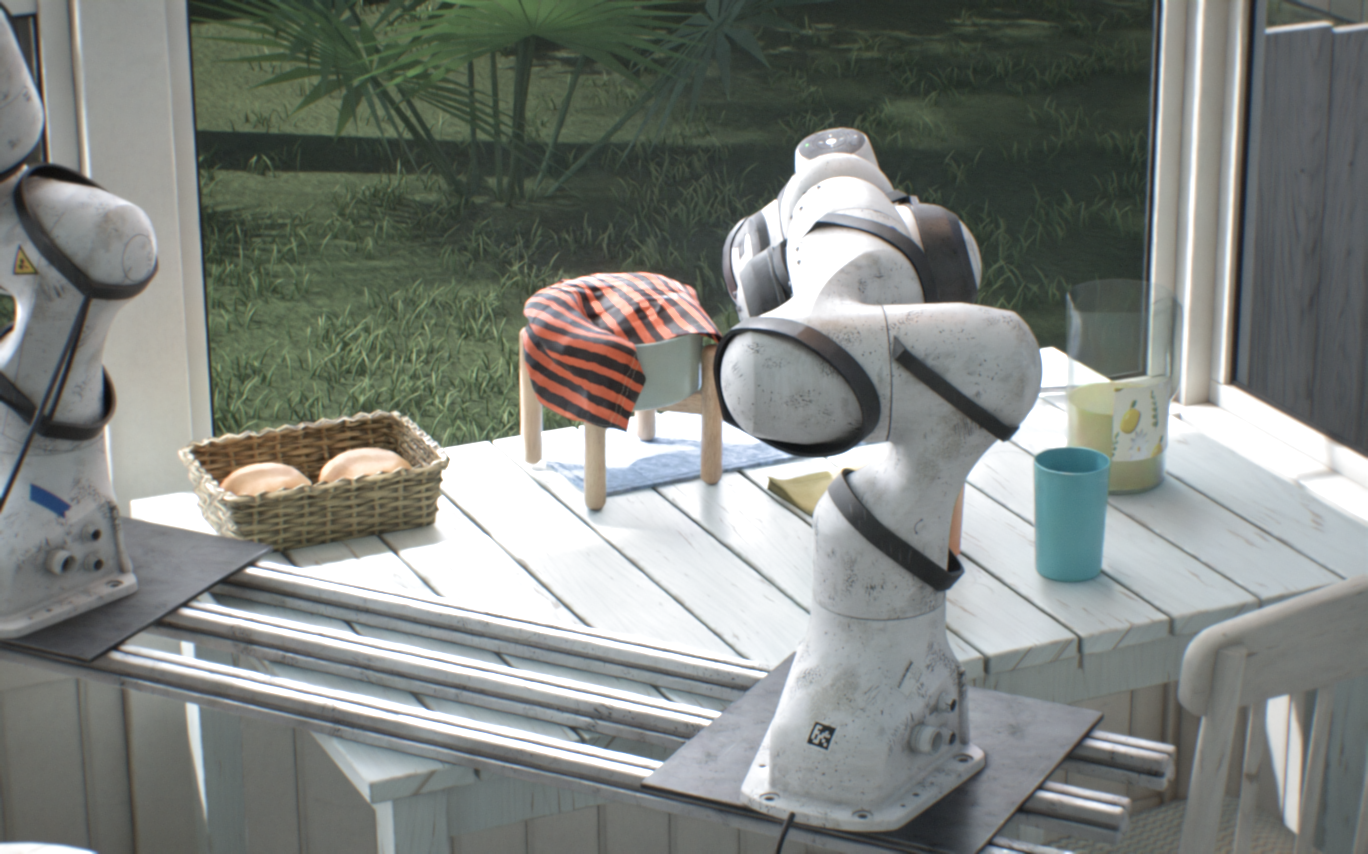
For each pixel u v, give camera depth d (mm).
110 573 3147
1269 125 4052
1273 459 3872
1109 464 3211
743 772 2776
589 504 3414
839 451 2669
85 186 3039
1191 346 4020
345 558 3308
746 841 3994
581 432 3621
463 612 3105
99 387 3110
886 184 3079
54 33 3345
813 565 2753
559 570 3275
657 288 3478
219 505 3313
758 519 3394
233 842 3541
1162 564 3275
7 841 3582
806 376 2644
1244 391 3997
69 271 2985
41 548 3073
